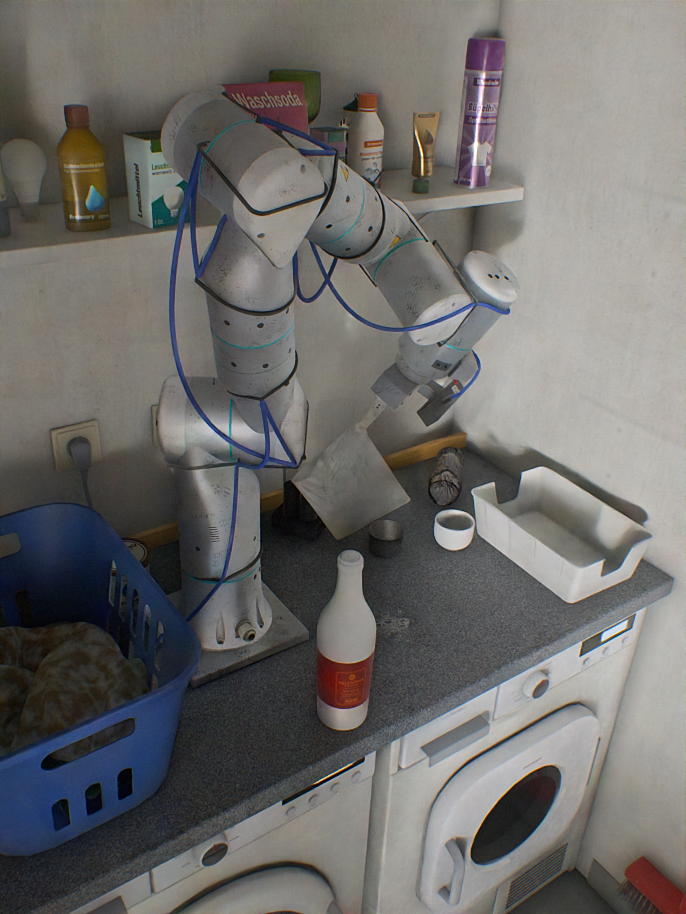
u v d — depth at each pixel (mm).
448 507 1735
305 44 1383
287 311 1001
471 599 1478
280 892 1274
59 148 1077
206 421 1017
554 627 1421
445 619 1428
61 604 1339
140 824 1061
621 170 1440
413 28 1485
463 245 1774
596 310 1558
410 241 1193
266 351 1020
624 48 1377
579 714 1593
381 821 1425
